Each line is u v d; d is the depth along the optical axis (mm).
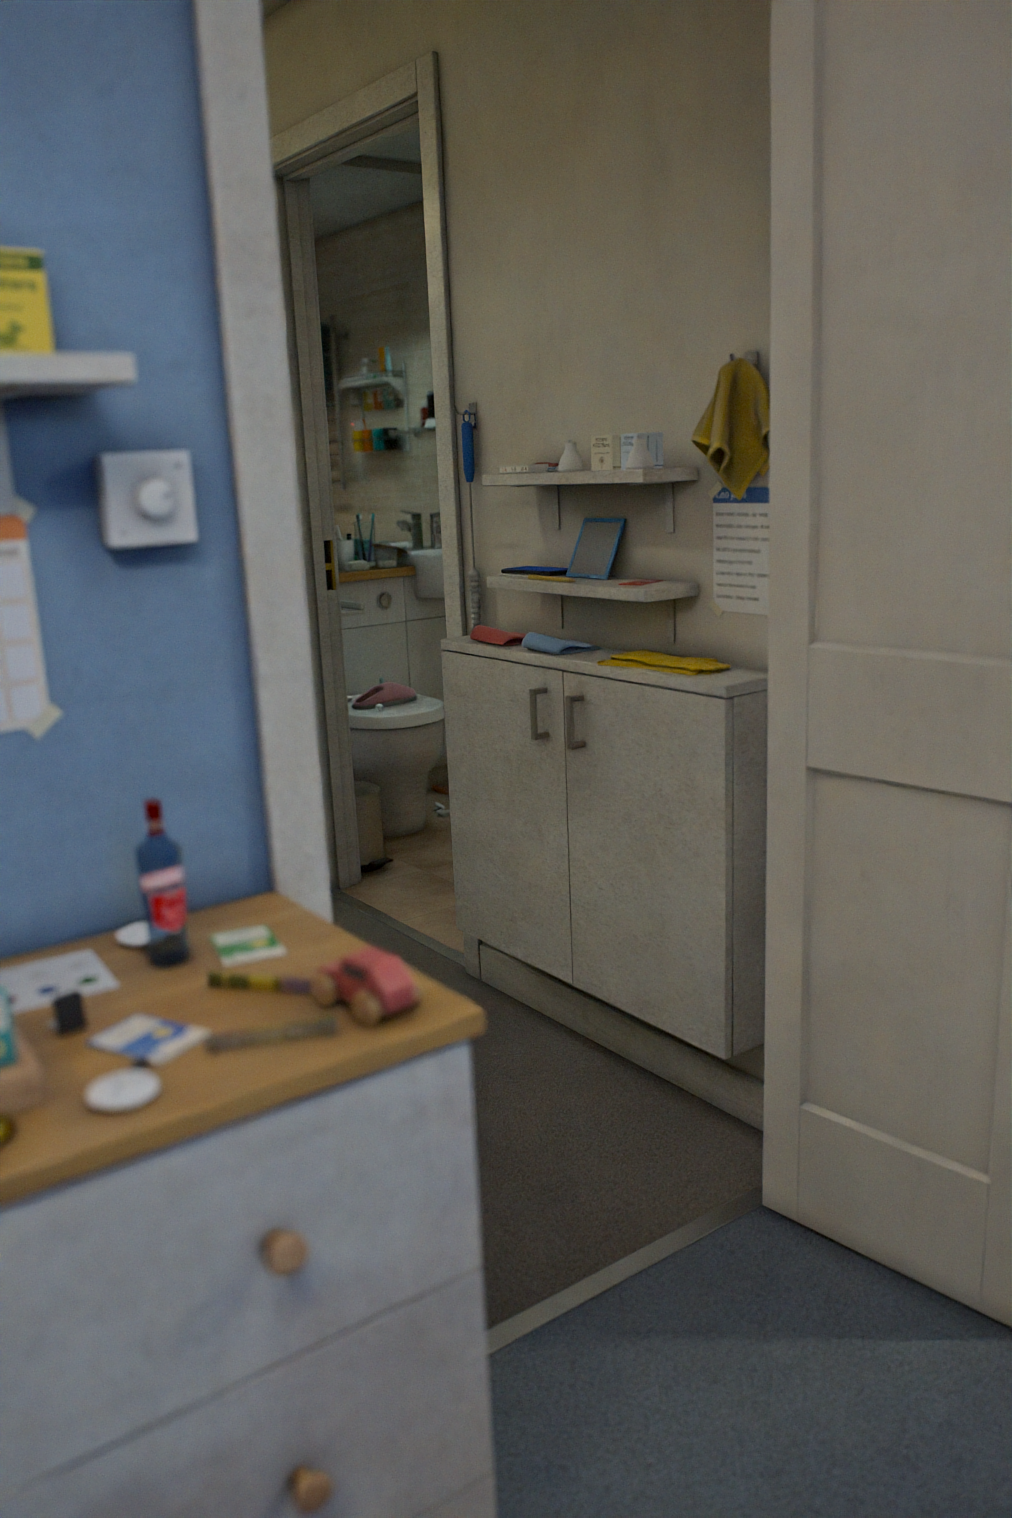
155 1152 860
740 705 1979
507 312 2453
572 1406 1609
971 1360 1656
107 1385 868
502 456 2552
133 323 1146
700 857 2070
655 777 2127
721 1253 1910
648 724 2118
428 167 2555
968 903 1640
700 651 2181
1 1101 864
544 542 2489
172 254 1156
